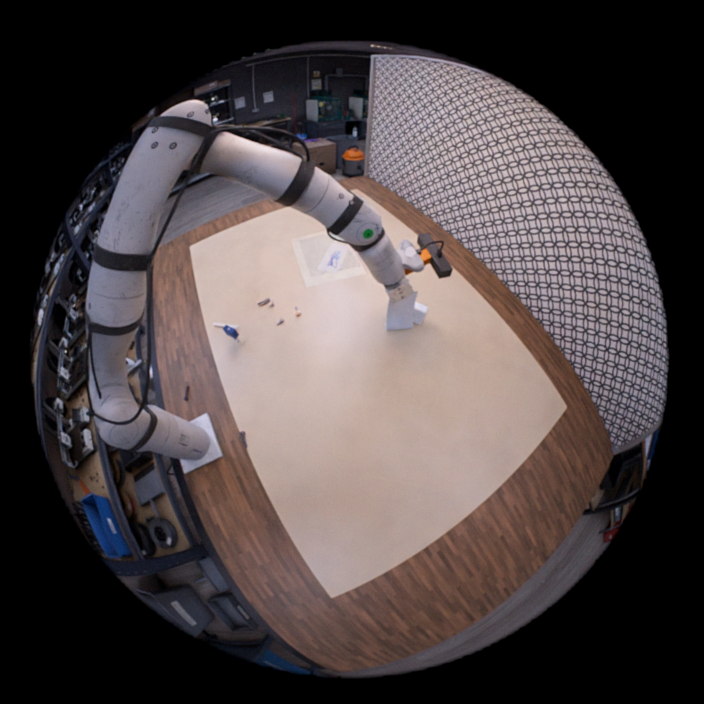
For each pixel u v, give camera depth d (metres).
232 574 0.405
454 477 0.535
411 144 0.829
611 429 0.539
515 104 0.300
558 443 0.562
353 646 0.311
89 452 0.661
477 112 0.467
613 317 0.453
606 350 0.517
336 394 0.628
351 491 0.521
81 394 0.803
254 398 0.616
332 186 0.292
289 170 0.247
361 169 2.774
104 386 0.267
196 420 0.569
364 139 4.163
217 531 0.456
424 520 0.489
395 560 0.445
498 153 0.539
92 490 0.593
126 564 0.383
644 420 0.348
